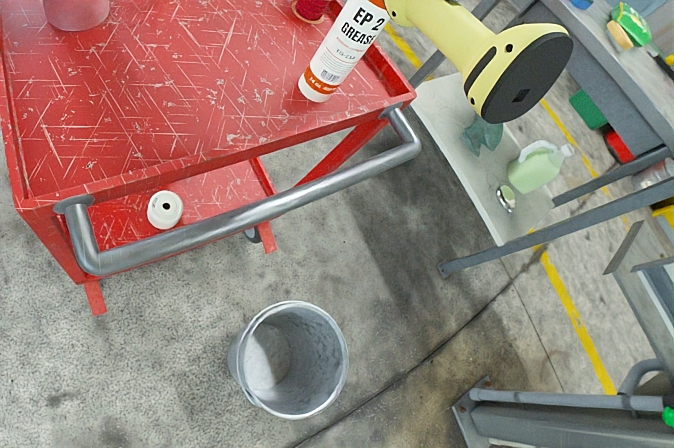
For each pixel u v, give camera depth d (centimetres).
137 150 42.6
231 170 103.5
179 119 45.3
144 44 51.3
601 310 104.3
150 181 39.1
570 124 166.6
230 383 91.2
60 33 51.1
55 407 84.1
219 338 97.7
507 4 234.8
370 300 105.7
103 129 43.6
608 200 138.2
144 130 44.0
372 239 117.0
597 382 87.9
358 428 84.7
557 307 105.1
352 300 105.5
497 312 104.1
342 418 86.5
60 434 80.5
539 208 95.2
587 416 52.0
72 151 41.7
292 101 48.7
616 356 93.1
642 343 95.5
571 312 104.0
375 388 91.0
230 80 49.4
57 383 87.5
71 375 89.1
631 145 52.4
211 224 36.5
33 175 39.7
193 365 93.3
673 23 124.7
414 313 103.7
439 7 21.5
